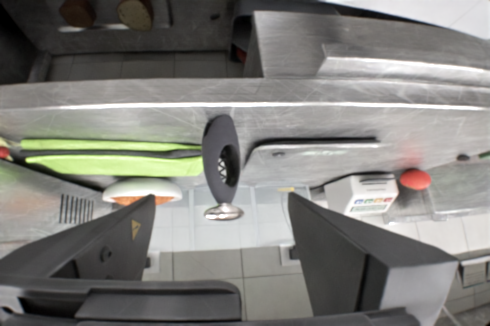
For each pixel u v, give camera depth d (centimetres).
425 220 87.1
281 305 77.2
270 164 43.4
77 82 24.6
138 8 73.9
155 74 103.0
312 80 27.0
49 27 83.5
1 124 25.8
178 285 5.2
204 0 79.2
